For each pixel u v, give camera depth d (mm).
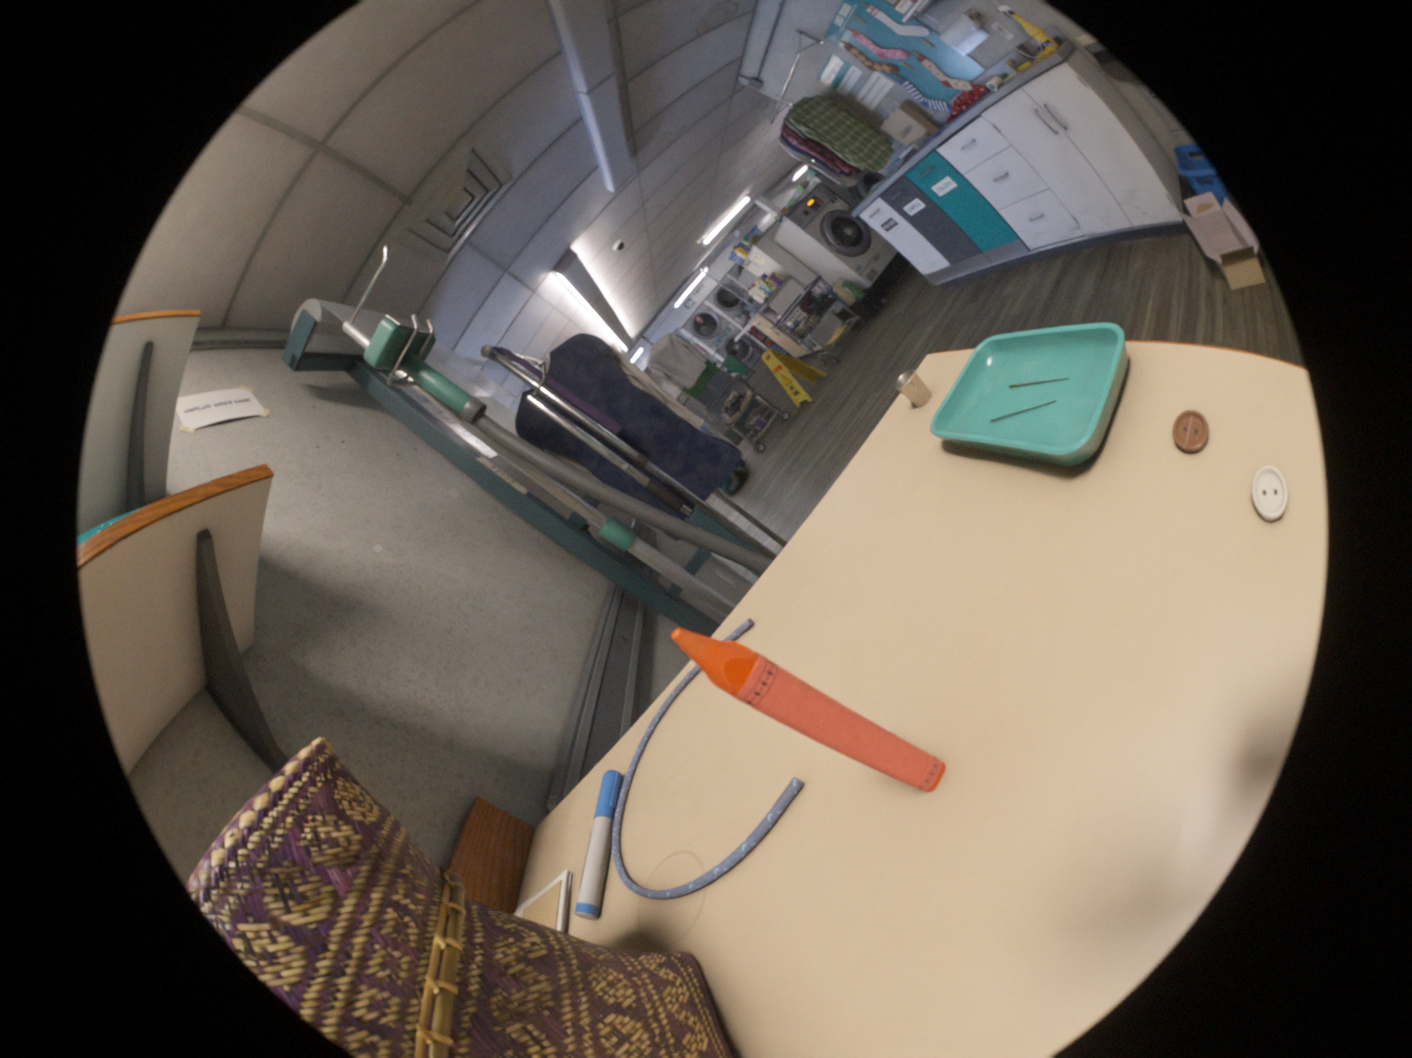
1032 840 69
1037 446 135
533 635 802
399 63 376
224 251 354
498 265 2052
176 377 183
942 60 935
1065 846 58
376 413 1008
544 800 491
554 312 3434
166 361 147
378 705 418
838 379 3761
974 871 77
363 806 86
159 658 109
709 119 2519
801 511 2754
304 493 563
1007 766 94
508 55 694
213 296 416
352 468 744
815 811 150
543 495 1452
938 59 945
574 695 736
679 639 94
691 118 2294
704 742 261
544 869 320
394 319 469
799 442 3659
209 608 177
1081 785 66
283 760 240
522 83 910
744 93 2428
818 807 150
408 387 1331
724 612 733
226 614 193
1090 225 990
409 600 618
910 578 193
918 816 109
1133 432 101
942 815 102
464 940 71
